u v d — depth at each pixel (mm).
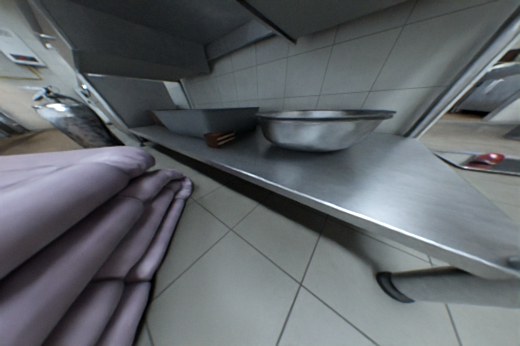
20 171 156
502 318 176
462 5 301
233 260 254
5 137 1781
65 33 415
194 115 443
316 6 294
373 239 283
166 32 577
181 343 167
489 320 175
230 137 468
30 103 2321
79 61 542
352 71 473
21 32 2029
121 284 172
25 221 106
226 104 973
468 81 323
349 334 168
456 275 129
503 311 182
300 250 267
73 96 2621
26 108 2313
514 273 97
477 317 178
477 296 117
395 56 398
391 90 445
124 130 1118
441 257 122
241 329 175
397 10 351
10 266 97
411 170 243
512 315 178
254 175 246
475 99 2059
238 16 492
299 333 171
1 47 1909
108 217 179
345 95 527
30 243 106
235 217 353
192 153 383
